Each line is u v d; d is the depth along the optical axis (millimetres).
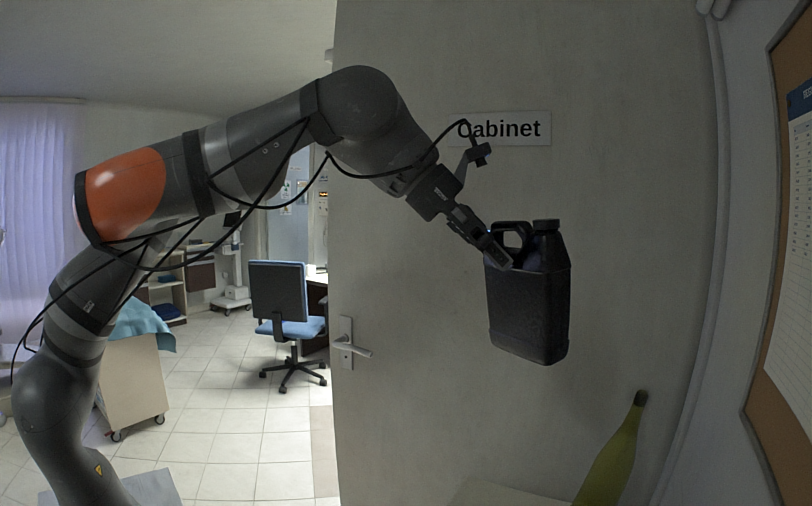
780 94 254
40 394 396
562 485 742
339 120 430
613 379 675
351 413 1010
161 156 423
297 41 2233
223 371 2788
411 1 784
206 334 3560
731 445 338
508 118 719
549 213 707
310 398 2510
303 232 5001
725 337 461
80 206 375
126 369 1709
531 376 758
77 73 2020
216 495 1448
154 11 1511
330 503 1519
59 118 2442
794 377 212
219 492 1473
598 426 696
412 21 790
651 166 604
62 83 2105
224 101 3579
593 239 672
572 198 683
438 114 791
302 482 1647
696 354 591
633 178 623
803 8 149
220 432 1973
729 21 386
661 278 616
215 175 439
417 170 484
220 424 2056
